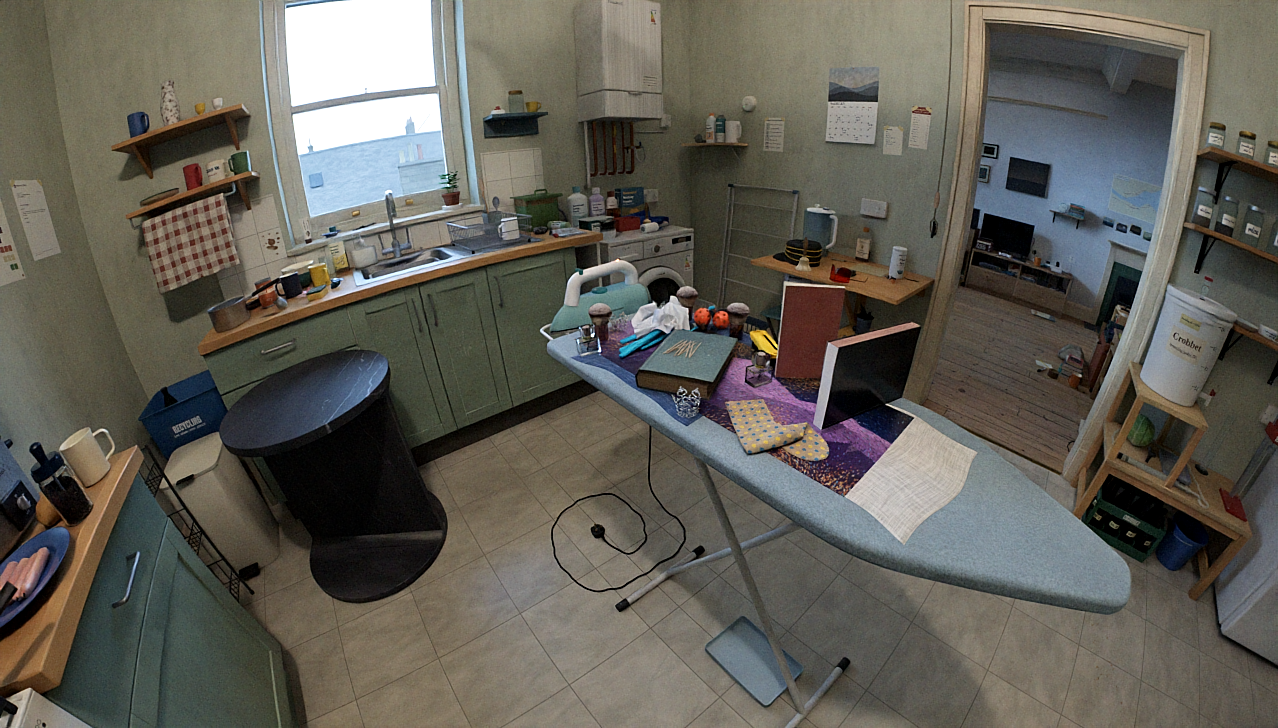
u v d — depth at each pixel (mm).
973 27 1253
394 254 1821
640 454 1968
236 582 1163
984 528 437
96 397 809
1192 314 808
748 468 568
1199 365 819
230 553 1145
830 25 1764
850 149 2012
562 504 1689
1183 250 927
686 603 1287
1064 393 2299
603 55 1895
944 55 1429
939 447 582
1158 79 1894
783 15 1923
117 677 254
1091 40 943
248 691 600
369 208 1872
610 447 2016
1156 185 2472
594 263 2117
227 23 904
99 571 316
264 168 1319
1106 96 2537
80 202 729
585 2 1821
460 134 2011
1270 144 451
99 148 718
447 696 972
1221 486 864
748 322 2814
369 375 1193
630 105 2124
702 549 1454
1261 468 749
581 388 2384
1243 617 569
